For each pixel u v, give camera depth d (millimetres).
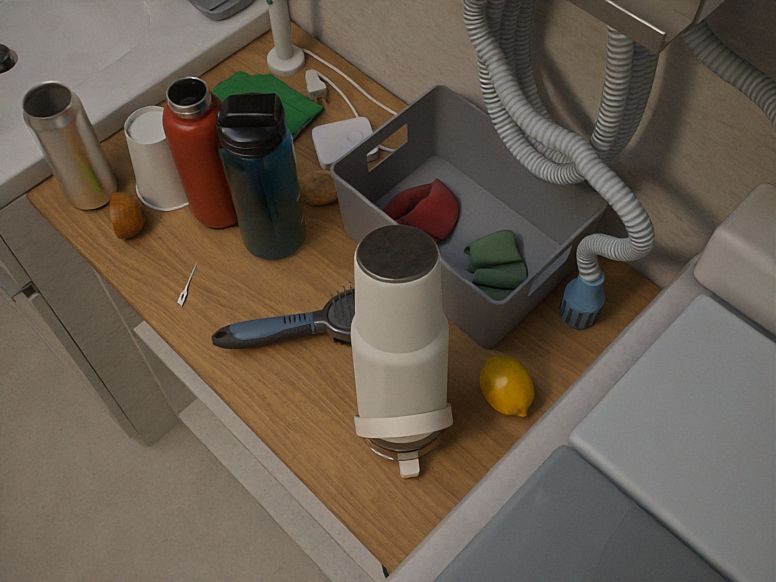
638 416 676
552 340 965
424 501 871
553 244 1030
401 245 716
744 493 642
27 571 1624
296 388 939
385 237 724
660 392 687
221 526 1664
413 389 778
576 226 984
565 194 963
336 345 966
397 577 637
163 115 913
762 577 610
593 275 898
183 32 1180
